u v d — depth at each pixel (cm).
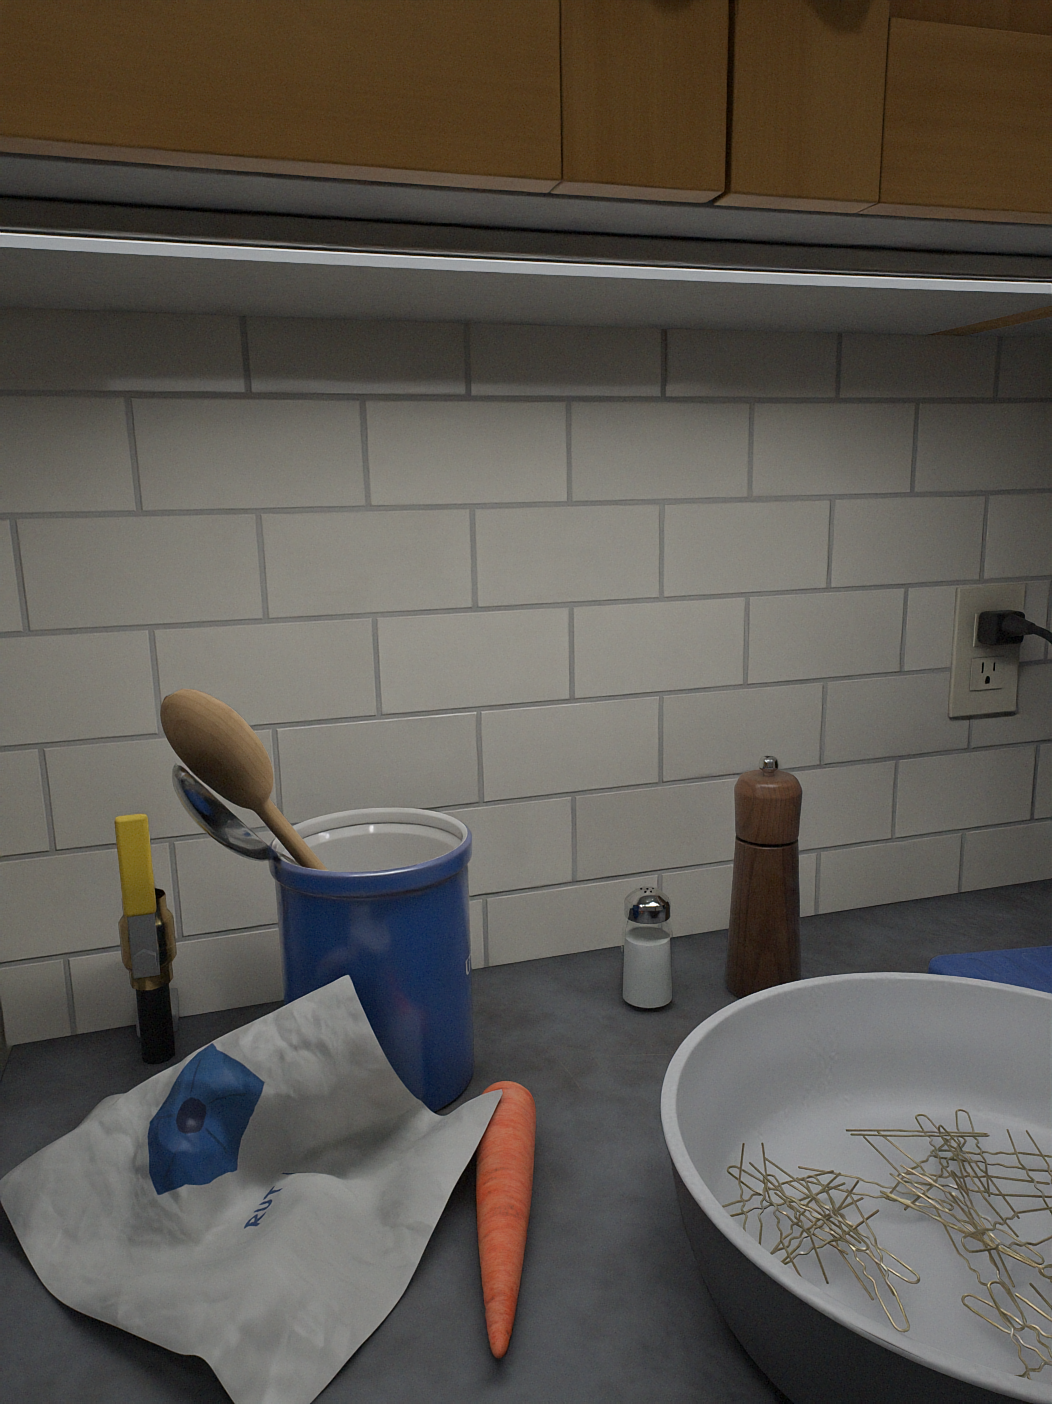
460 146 38.2
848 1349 36.7
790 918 73.5
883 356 81.3
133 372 65.5
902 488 84.1
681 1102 50.6
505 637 76.2
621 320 71.3
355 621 72.7
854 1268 47.9
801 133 42.1
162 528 67.7
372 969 58.7
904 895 92.1
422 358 70.7
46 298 60.3
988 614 86.6
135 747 69.8
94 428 65.4
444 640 74.9
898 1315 45.2
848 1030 60.6
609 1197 54.6
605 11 38.9
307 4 35.9
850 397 81.1
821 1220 51.0
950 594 87.5
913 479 84.2
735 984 75.2
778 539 81.6
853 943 84.1
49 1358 45.4
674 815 83.5
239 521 69.1
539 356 73.1
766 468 80.1
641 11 39.3
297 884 58.4
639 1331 46.0
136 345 65.2
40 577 66.1
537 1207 53.9
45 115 34.2
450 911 60.9
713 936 85.8
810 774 86.7
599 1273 49.4
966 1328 44.5
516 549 75.2
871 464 82.8
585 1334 45.9
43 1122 62.4
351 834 68.4
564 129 39.2
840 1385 37.6
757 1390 43.0
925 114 43.6
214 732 56.9
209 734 56.9
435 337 70.7
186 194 40.1
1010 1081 58.9
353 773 74.7
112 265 52.0
